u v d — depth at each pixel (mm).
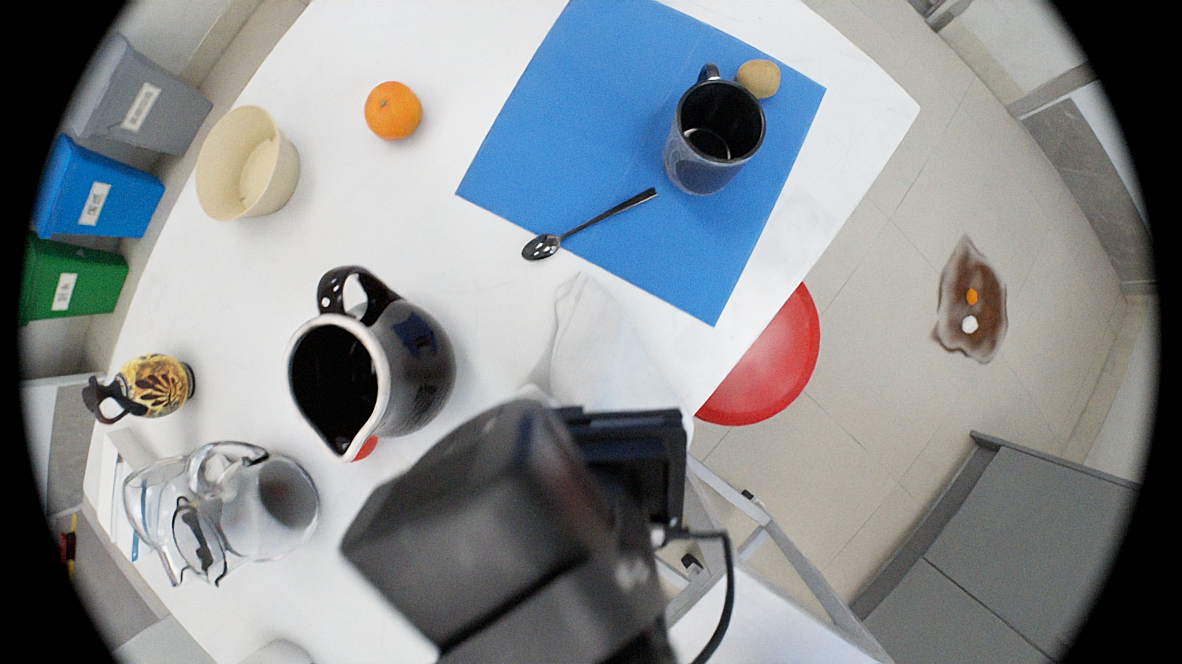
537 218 430
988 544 823
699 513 572
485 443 98
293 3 1150
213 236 450
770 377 706
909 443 1140
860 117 409
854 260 1122
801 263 422
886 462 1147
